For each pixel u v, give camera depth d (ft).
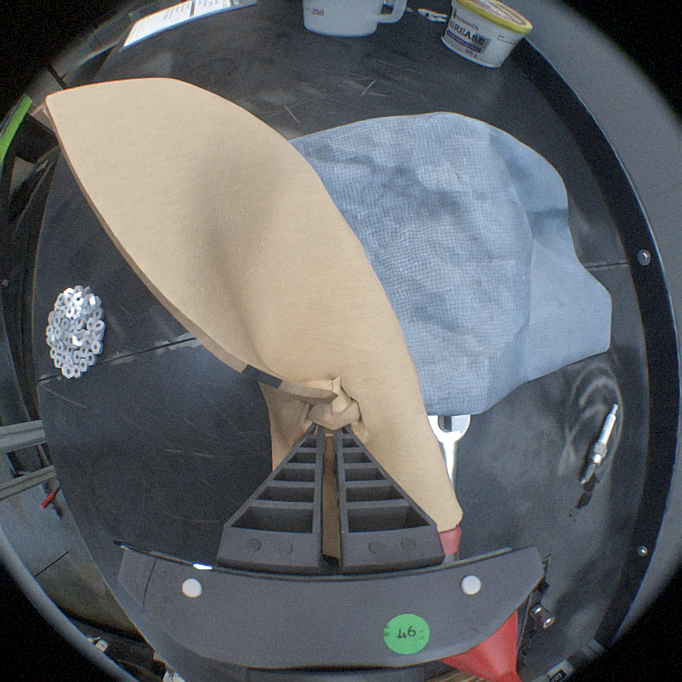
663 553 0.436
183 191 0.257
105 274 0.550
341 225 0.459
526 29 0.466
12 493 1.110
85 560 2.736
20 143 2.251
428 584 0.174
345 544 0.237
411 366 0.435
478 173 0.455
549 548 0.596
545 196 0.549
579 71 0.524
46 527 2.670
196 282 0.266
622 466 0.646
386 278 0.560
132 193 0.205
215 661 0.466
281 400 0.456
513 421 0.612
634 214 0.610
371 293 0.444
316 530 0.251
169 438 0.539
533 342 0.618
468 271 0.508
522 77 0.766
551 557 0.595
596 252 0.692
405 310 0.551
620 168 0.588
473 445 0.598
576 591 0.594
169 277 0.230
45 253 0.529
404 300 0.550
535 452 0.612
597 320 0.572
